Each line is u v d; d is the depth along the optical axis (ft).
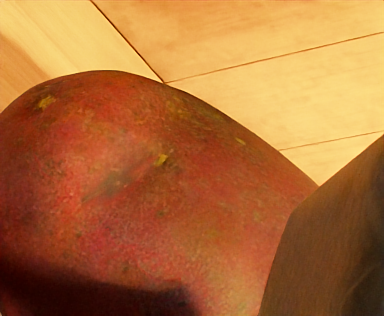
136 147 0.623
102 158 0.613
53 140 0.620
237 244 0.609
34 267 0.626
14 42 0.964
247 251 0.610
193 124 0.659
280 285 0.172
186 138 0.644
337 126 1.166
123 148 0.619
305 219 0.169
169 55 1.123
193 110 0.673
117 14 1.087
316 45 1.068
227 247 0.607
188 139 0.644
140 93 0.653
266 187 0.639
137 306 0.604
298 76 1.112
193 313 0.601
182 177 0.621
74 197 0.610
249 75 1.125
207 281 0.602
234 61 1.112
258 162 0.654
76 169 0.611
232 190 0.625
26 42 0.978
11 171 0.631
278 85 1.129
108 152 0.615
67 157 0.614
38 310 0.634
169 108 0.661
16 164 0.630
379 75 1.086
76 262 0.612
